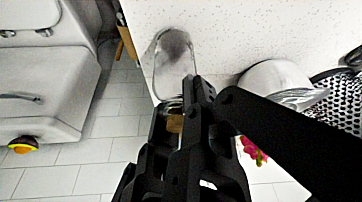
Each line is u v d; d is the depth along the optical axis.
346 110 0.178
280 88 0.151
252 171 0.517
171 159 0.051
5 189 0.480
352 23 0.144
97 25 0.838
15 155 0.539
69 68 0.540
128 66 0.805
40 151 0.548
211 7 0.124
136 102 0.674
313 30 0.149
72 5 0.547
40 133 0.450
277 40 0.157
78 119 0.540
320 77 0.205
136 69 0.793
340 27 0.147
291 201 0.469
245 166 0.526
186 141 0.058
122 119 0.625
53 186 0.486
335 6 0.129
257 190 0.485
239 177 0.056
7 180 0.494
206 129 0.057
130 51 0.385
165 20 0.132
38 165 0.521
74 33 0.586
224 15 0.131
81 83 0.568
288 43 0.161
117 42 0.924
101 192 0.478
